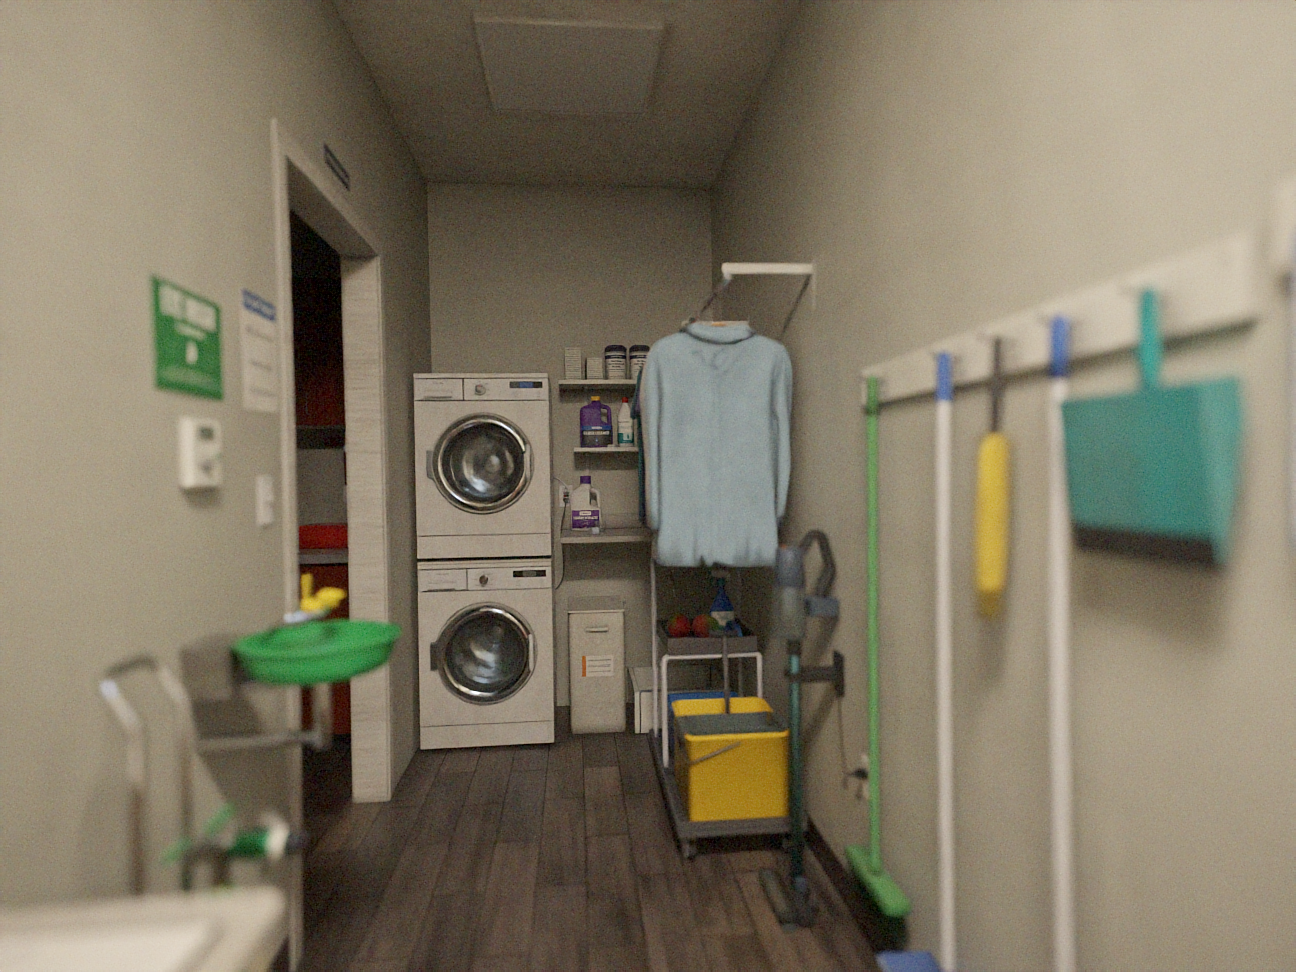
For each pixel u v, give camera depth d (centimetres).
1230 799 91.7
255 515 177.8
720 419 253.4
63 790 112.1
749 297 327.4
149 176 137.1
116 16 129.2
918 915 175.3
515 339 404.8
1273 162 84.9
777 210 281.5
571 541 359.4
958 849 156.0
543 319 406.0
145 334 134.3
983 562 128.5
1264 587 86.5
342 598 342.4
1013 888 136.9
